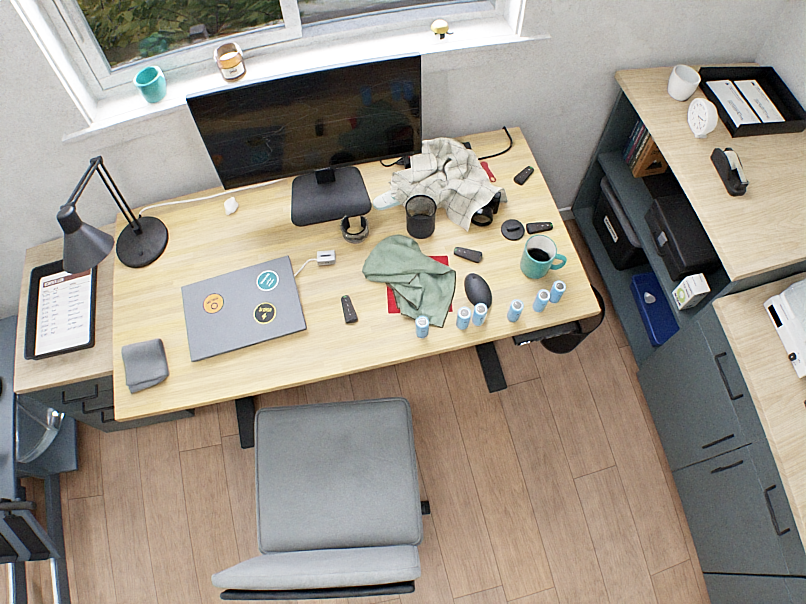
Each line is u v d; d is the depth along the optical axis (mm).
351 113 1250
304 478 1439
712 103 1346
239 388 1278
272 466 1455
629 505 1811
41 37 985
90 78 1226
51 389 1420
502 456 1910
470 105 1590
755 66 1494
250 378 1290
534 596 1683
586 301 1368
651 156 1745
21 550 1564
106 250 1057
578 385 2022
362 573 952
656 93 1496
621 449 1905
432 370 2061
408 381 2043
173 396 1269
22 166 1297
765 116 1459
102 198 1526
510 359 2075
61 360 1405
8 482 1500
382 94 1218
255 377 1291
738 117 1449
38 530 1534
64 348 1374
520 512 1818
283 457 1464
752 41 1520
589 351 2082
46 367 1394
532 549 1758
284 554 1242
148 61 1261
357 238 1431
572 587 1690
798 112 1436
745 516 1323
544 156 1911
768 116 1460
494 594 1692
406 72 1175
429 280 1380
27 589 1650
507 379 2040
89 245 1028
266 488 1433
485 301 1341
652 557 1719
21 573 1607
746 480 1310
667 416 1738
